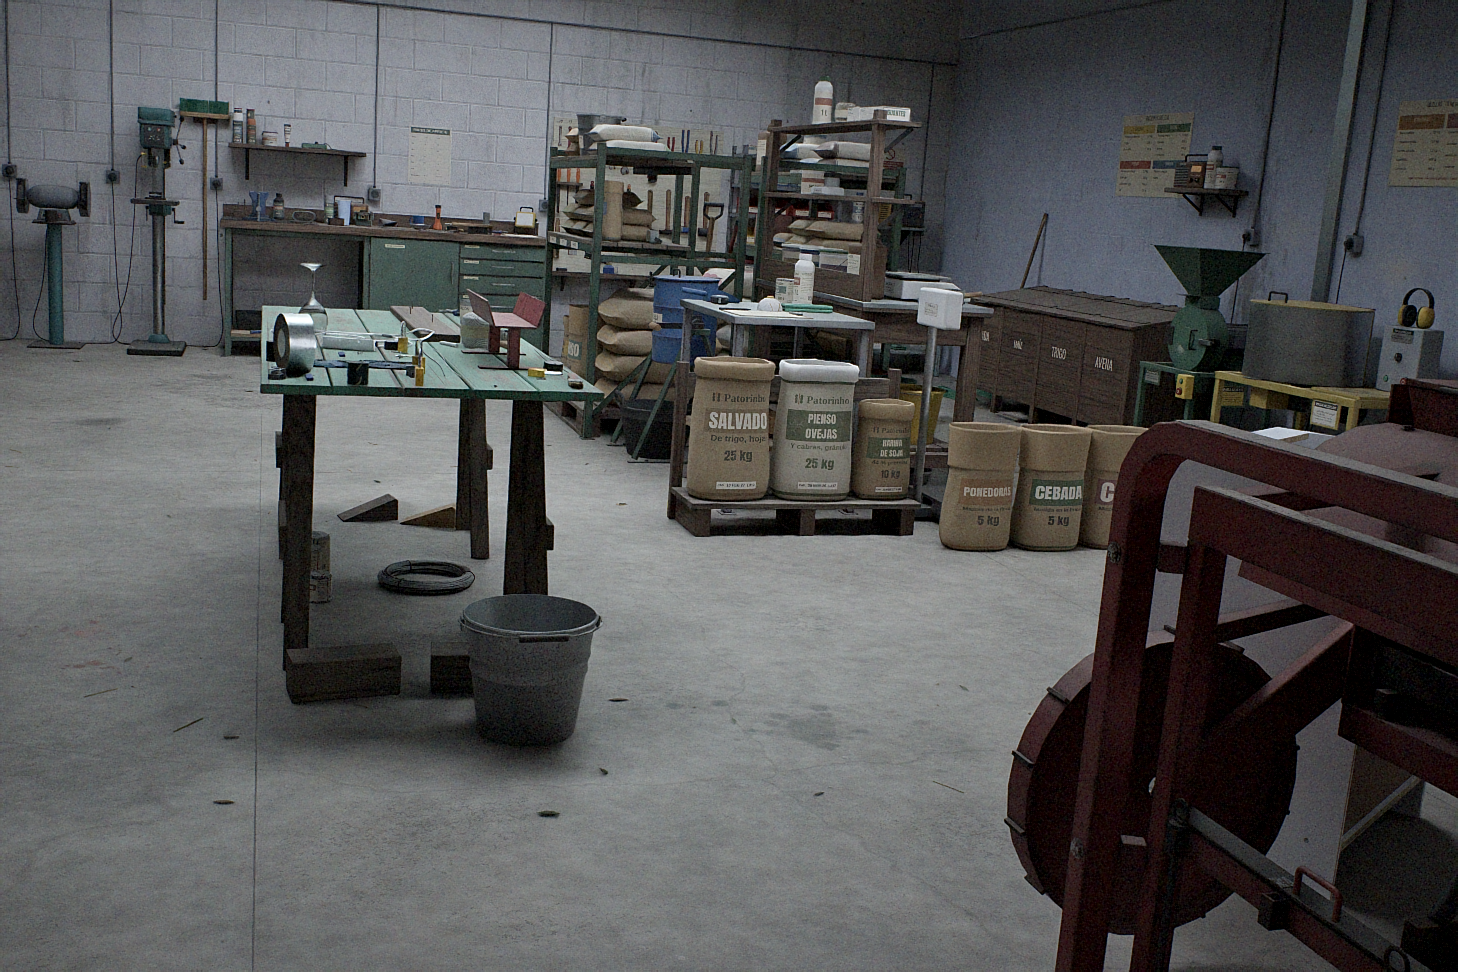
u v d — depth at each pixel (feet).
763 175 23.994
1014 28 34.206
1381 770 9.536
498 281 32.634
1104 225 30.602
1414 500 4.792
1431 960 7.465
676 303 22.192
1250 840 8.154
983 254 35.759
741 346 18.595
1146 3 29.078
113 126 31.380
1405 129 22.484
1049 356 28.633
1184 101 27.956
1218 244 26.936
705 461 17.536
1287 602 6.994
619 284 35.583
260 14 31.862
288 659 11.261
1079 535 18.570
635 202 25.647
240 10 31.722
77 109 31.144
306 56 32.327
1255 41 25.949
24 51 30.607
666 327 21.750
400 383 11.191
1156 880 6.648
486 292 32.603
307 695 11.179
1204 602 6.387
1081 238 31.466
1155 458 6.207
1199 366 24.562
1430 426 7.212
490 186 34.147
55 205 30.286
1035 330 29.159
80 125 31.225
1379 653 7.555
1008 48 34.607
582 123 25.302
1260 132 25.808
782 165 24.085
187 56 31.590
